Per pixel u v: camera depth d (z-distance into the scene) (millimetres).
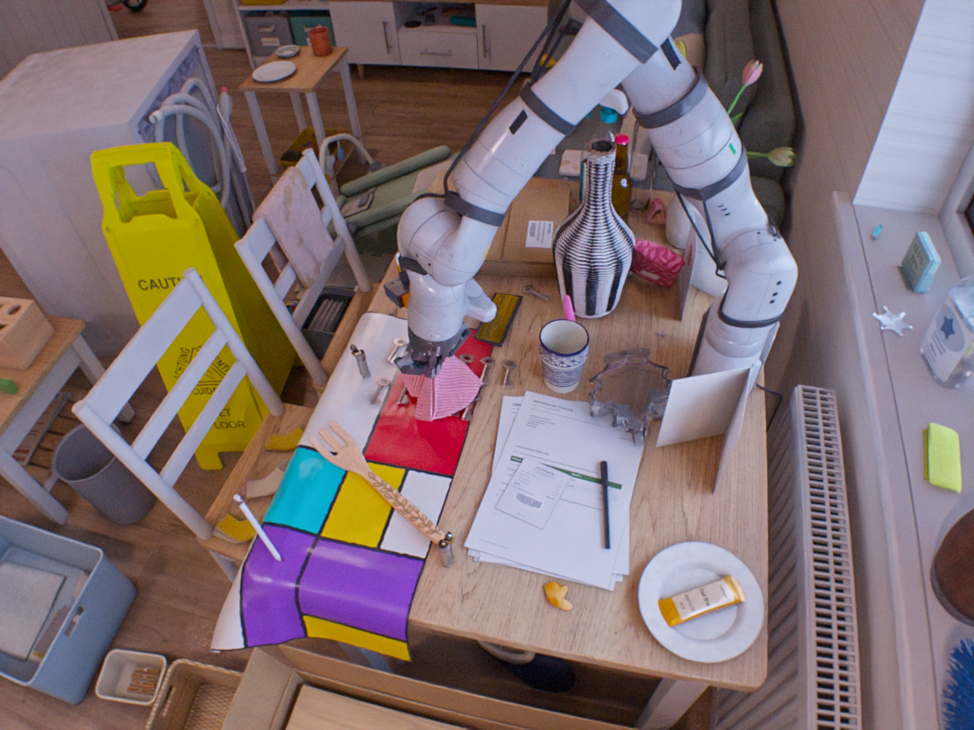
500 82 3455
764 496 972
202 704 1482
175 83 1865
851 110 1290
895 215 1201
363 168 2961
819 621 858
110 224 1429
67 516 1834
